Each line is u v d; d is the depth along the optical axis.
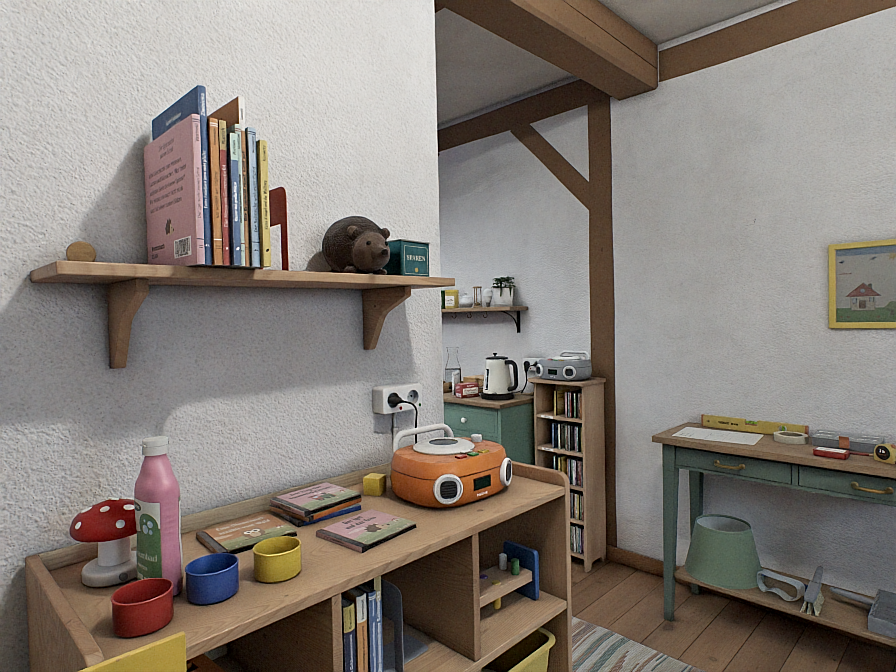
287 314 1.245
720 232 2.423
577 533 2.774
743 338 2.374
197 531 1.071
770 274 2.293
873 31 2.028
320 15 1.302
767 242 2.296
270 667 0.994
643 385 2.696
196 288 1.104
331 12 1.323
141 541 0.819
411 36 1.503
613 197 2.770
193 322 1.100
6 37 0.892
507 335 3.275
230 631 0.732
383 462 1.441
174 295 1.075
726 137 2.392
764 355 2.319
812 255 2.187
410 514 1.136
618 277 2.767
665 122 2.574
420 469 1.162
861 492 1.818
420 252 1.340
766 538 2.339
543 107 3.039
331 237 1.188
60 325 0.945
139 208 1.031
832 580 2.179
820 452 1.898
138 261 1.030
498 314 3.317
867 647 2.074
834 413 2.155
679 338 2.565
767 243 2.296
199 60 1.106
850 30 2.076
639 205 2.677
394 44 1.461
